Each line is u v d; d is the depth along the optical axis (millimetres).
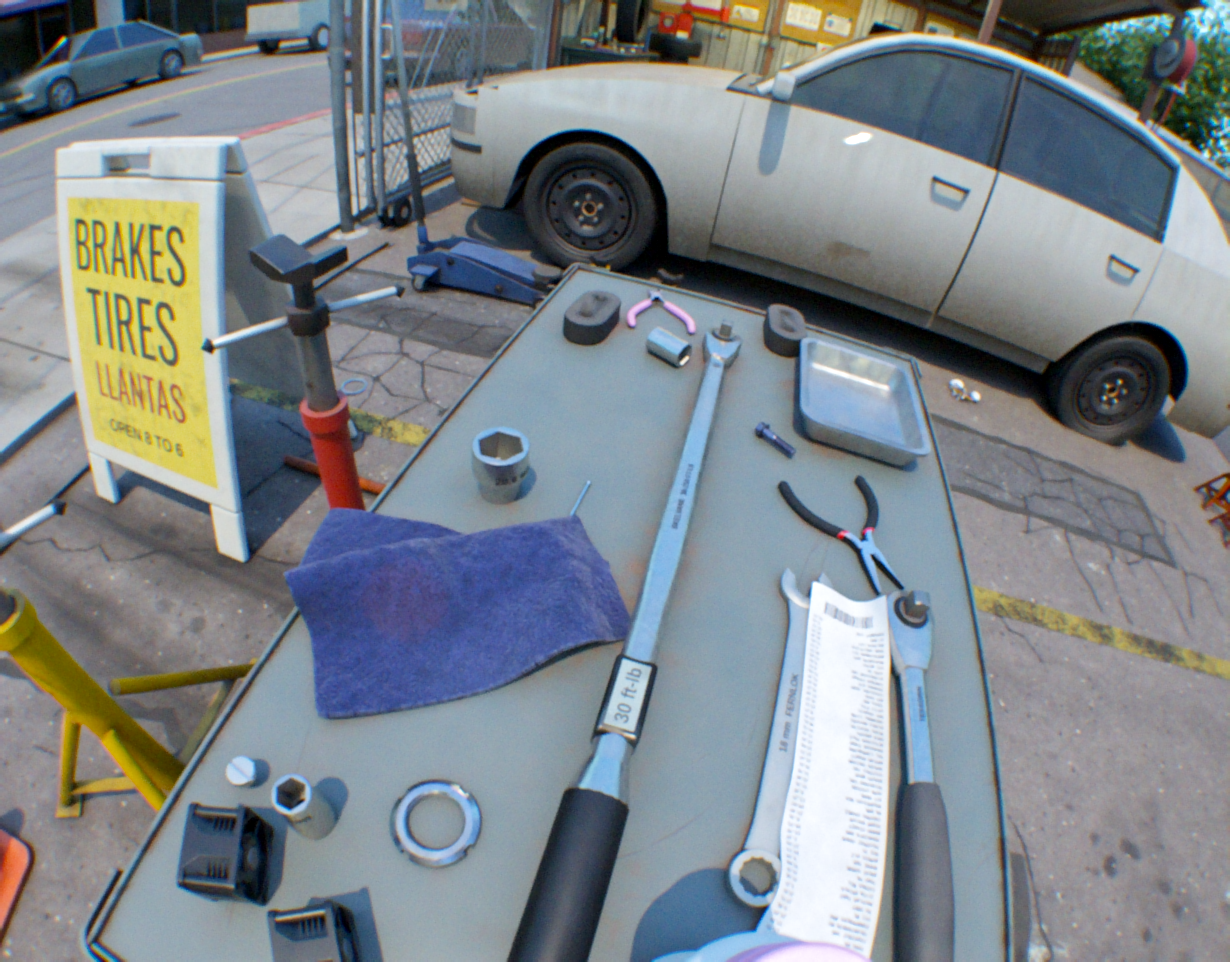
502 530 380
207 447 1113
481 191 2461
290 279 632
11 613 466
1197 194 1671
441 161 3143
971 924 245
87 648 1008
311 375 742
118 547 1210
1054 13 3994
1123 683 1350
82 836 745
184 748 858
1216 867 928
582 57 4284
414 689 307
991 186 1924
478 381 525
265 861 226
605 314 600
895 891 259
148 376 1067
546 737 304
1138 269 1824
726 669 351
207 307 959
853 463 522
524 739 301
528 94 2105
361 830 250
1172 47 2452
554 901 217
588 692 327
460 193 2563
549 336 603
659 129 2091
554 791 283
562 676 332
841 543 444
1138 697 1317
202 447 1117
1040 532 1788
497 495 415
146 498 1336
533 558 368
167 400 1083
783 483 473
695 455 459
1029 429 2307
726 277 2872
